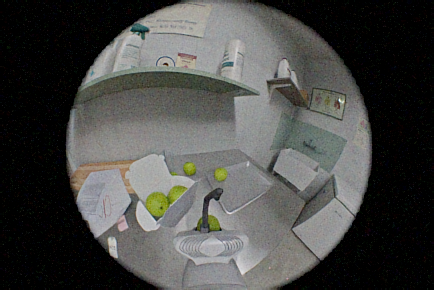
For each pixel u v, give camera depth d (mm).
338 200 243
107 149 285
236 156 641
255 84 547
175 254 103
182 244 52
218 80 254
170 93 366
